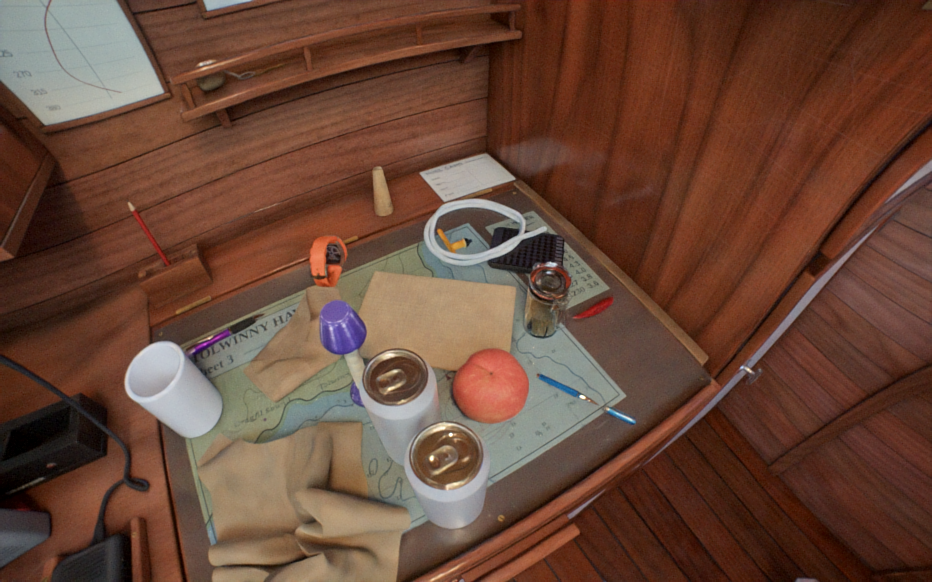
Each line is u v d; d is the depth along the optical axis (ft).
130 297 1.981
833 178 1.005
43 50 1.250
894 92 0.821
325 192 2.438
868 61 0.837
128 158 1.647
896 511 3.067
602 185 1.992
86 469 1.370
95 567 1.087
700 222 1.553
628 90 1.584
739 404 4.313
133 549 1.156
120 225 1.823
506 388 1.422
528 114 2.261
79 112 1.408
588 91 1.787
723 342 1.665
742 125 1.207
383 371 1.156
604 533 3.711
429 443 1.024
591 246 2.229
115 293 1.999
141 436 1.479
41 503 1.284
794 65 0.973
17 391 1.586
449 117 2.520
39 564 1.165
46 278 1.758
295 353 1.637
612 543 3.639
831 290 3.159
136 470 1.383
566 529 1.357
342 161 2.354
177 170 1.833
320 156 2.255
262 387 1.635
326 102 2.049
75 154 1.506
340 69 1.666
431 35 1.887
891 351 2.838
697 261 1.646
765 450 4.064
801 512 3.658
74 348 1.751
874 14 0.803
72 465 1.344
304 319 1.785
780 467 3.861
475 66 2.344
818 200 1.071
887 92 0.830
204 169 1.917
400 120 2.363
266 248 2.215
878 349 2.918
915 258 2.531
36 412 1.347
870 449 3.132
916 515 2.969
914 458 2.888
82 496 1.303
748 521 3.653
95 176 1.607
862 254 2.831
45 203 1.557
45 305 1.838
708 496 3.875
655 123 1.543
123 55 1.368
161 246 2.043
